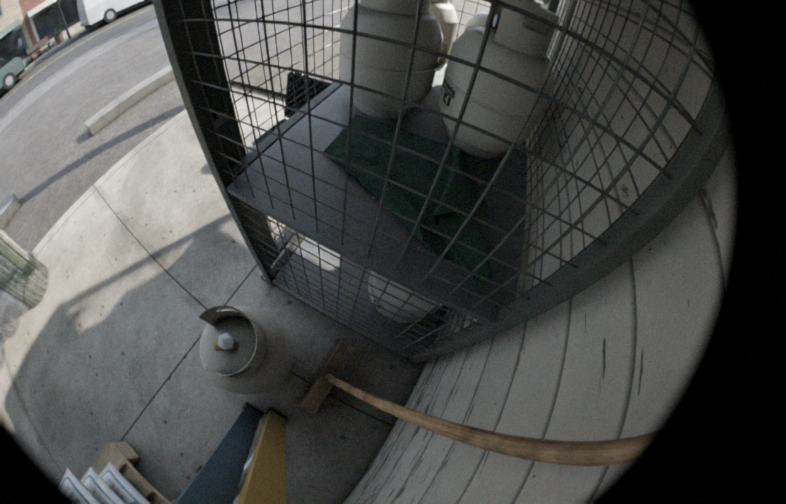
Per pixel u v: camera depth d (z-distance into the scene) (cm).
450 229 56.0
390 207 58.6
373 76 68.3
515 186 65.7
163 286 113.8
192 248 128.9
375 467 61.8
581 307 27.6
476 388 45.5
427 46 60.9
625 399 10.4
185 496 15.8
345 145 73.8
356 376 92.6
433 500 26.2
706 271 6.5
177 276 118.1
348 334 104.5
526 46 45.5
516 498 13.1
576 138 48.1
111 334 93.3
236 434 47.6
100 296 105.0
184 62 39.6
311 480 63.2
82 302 100.6
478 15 74.8
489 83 52.6
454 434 21.9
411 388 88.3
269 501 21.2
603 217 30.3
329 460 69.3
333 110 86.0
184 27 35.9
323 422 80.0
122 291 109.0
